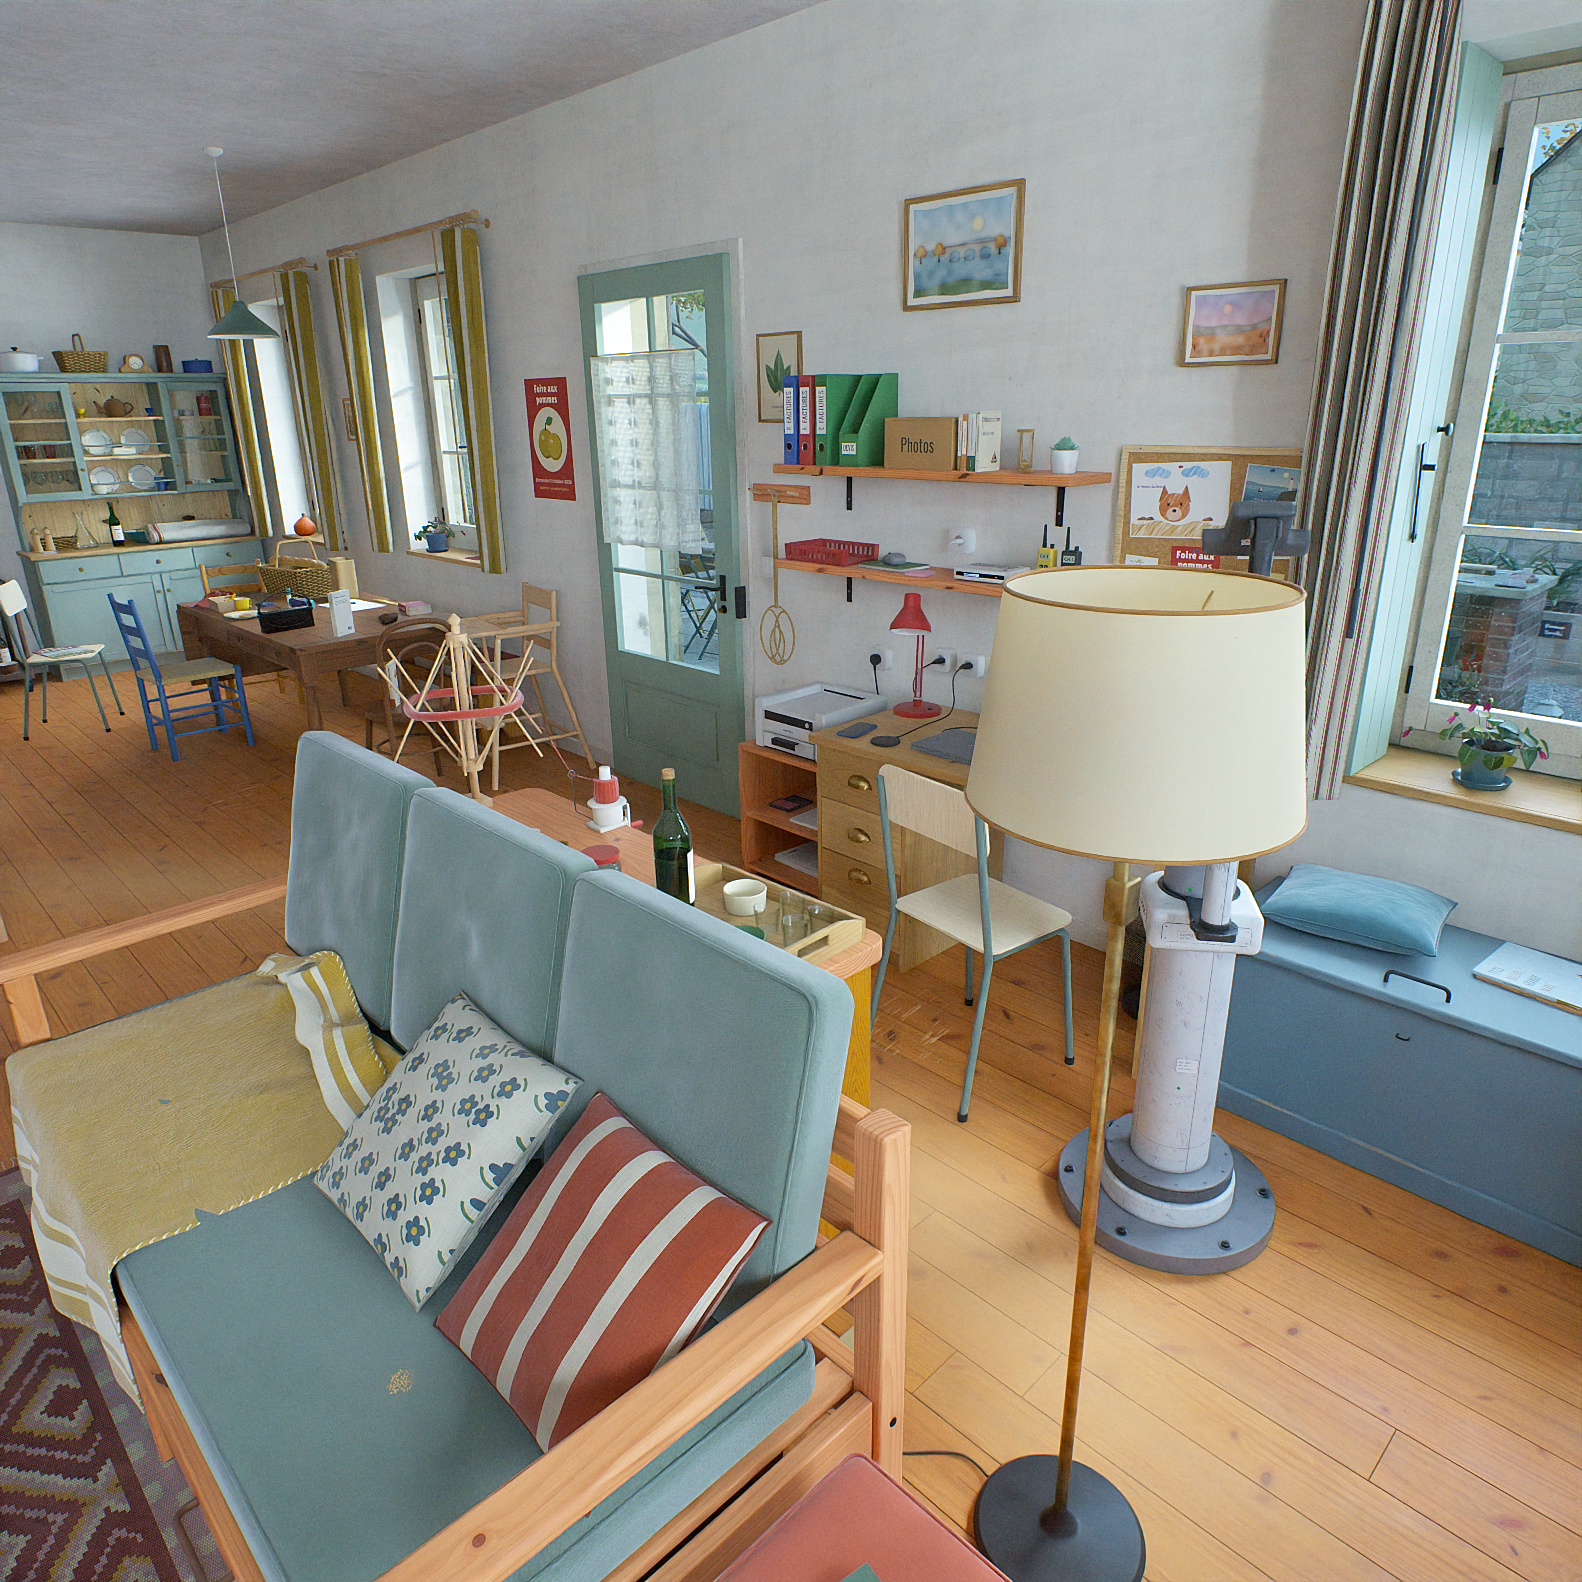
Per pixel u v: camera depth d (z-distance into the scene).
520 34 3.772
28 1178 2.431
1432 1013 2.360
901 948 3.494
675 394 4.355
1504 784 2.788
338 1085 2.211
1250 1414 1.967
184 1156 2.032
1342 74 2.532
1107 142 2.970
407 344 6.341
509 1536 1.156
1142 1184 2.363
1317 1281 2.262
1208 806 1.126
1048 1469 1.846
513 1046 1.896
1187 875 2.194
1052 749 1.168
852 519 3.985
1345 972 2.511
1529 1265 2.291
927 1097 2.887
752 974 1.528
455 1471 1.425
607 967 1.749
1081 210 3.071
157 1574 1.714
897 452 3.501
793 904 2.152
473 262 5.182
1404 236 2.378
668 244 4.330
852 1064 2.076
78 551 7.476
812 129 3.679
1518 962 2.505
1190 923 2.092
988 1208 2.486
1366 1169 2.569
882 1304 1.584
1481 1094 2.348
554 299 4.966
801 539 4.200
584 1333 1.444
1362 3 2.468
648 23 3.688
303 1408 1.522
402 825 2.300
